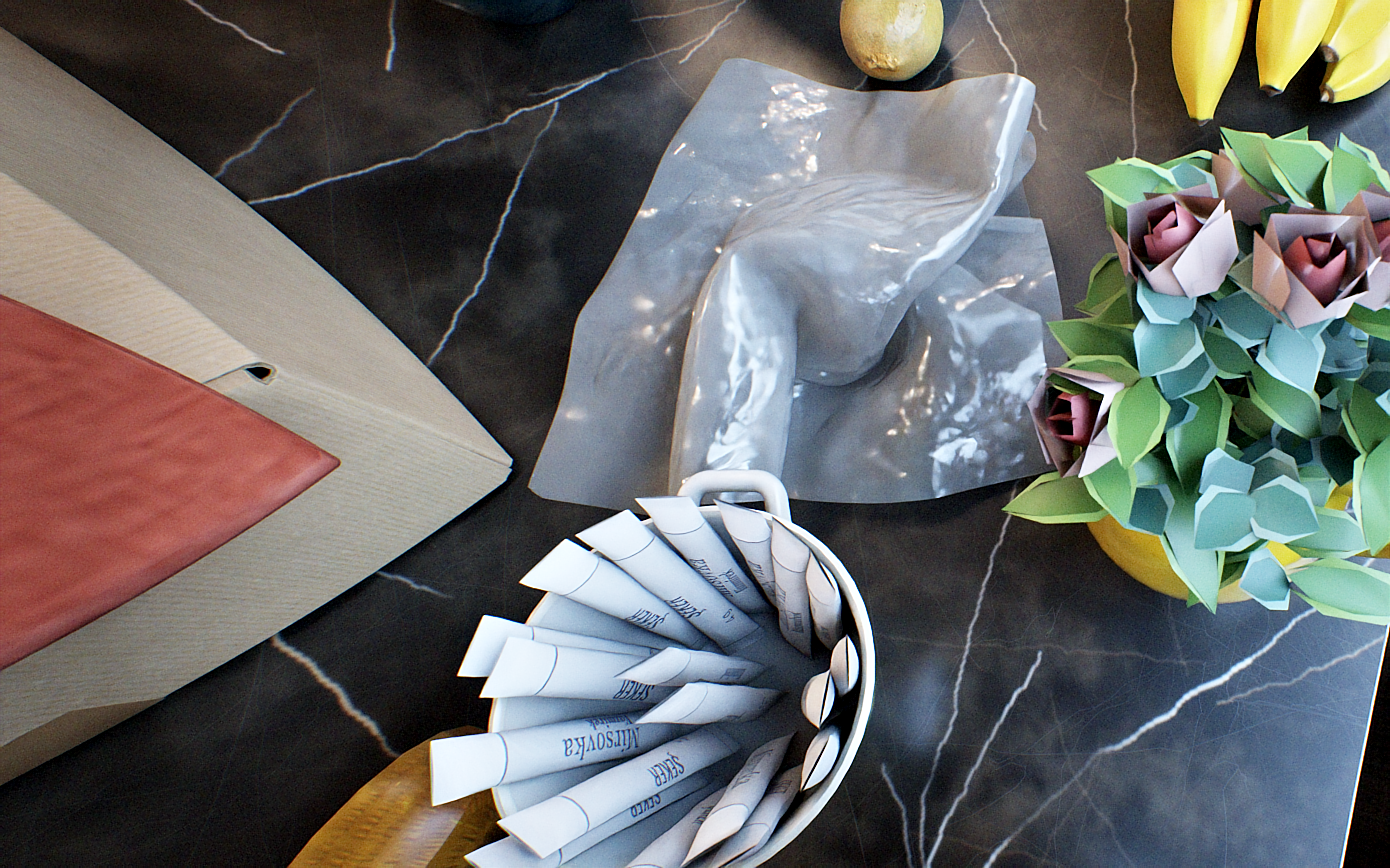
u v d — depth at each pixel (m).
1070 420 0.205
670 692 0.317
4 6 0.447
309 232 0.419
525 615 0.361
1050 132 0.432
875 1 0.404
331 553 0.345
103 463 0.264
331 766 0.347
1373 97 0.433
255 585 0.336
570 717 0.300
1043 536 0.366
